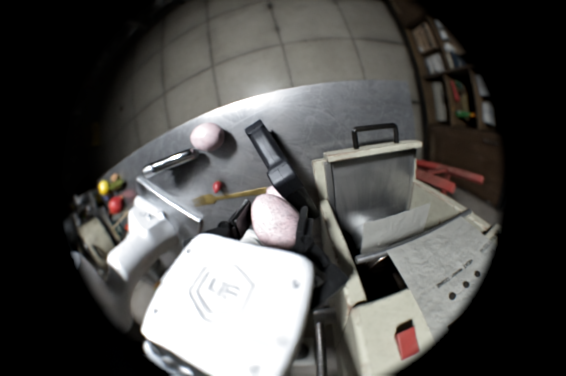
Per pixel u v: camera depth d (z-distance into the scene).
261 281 0.074
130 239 0.249
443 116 0.743
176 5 0.627
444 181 0.270
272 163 0.221
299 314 0.057
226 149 0.307
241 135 0.296
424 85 0.757
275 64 0.936
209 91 1.024
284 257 0.089
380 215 0.285
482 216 0.316
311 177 0.314
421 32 0.479
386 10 0.590
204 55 0.910
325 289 0.084
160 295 0.056
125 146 1.231
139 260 0.234
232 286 0.070
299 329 0.050
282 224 0.151
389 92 0.239
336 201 0.281
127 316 0.124
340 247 0.165
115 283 0.151
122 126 1.144
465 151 0.520
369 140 0.279
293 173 0.185
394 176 0.255
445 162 0.752
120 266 0.176
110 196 0.409
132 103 1.049
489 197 0.322
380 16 0.642
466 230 0.083
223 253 0.091
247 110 0.278
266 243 0.156
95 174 1.473
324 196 0.294
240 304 0.060
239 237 0.153
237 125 0.289
